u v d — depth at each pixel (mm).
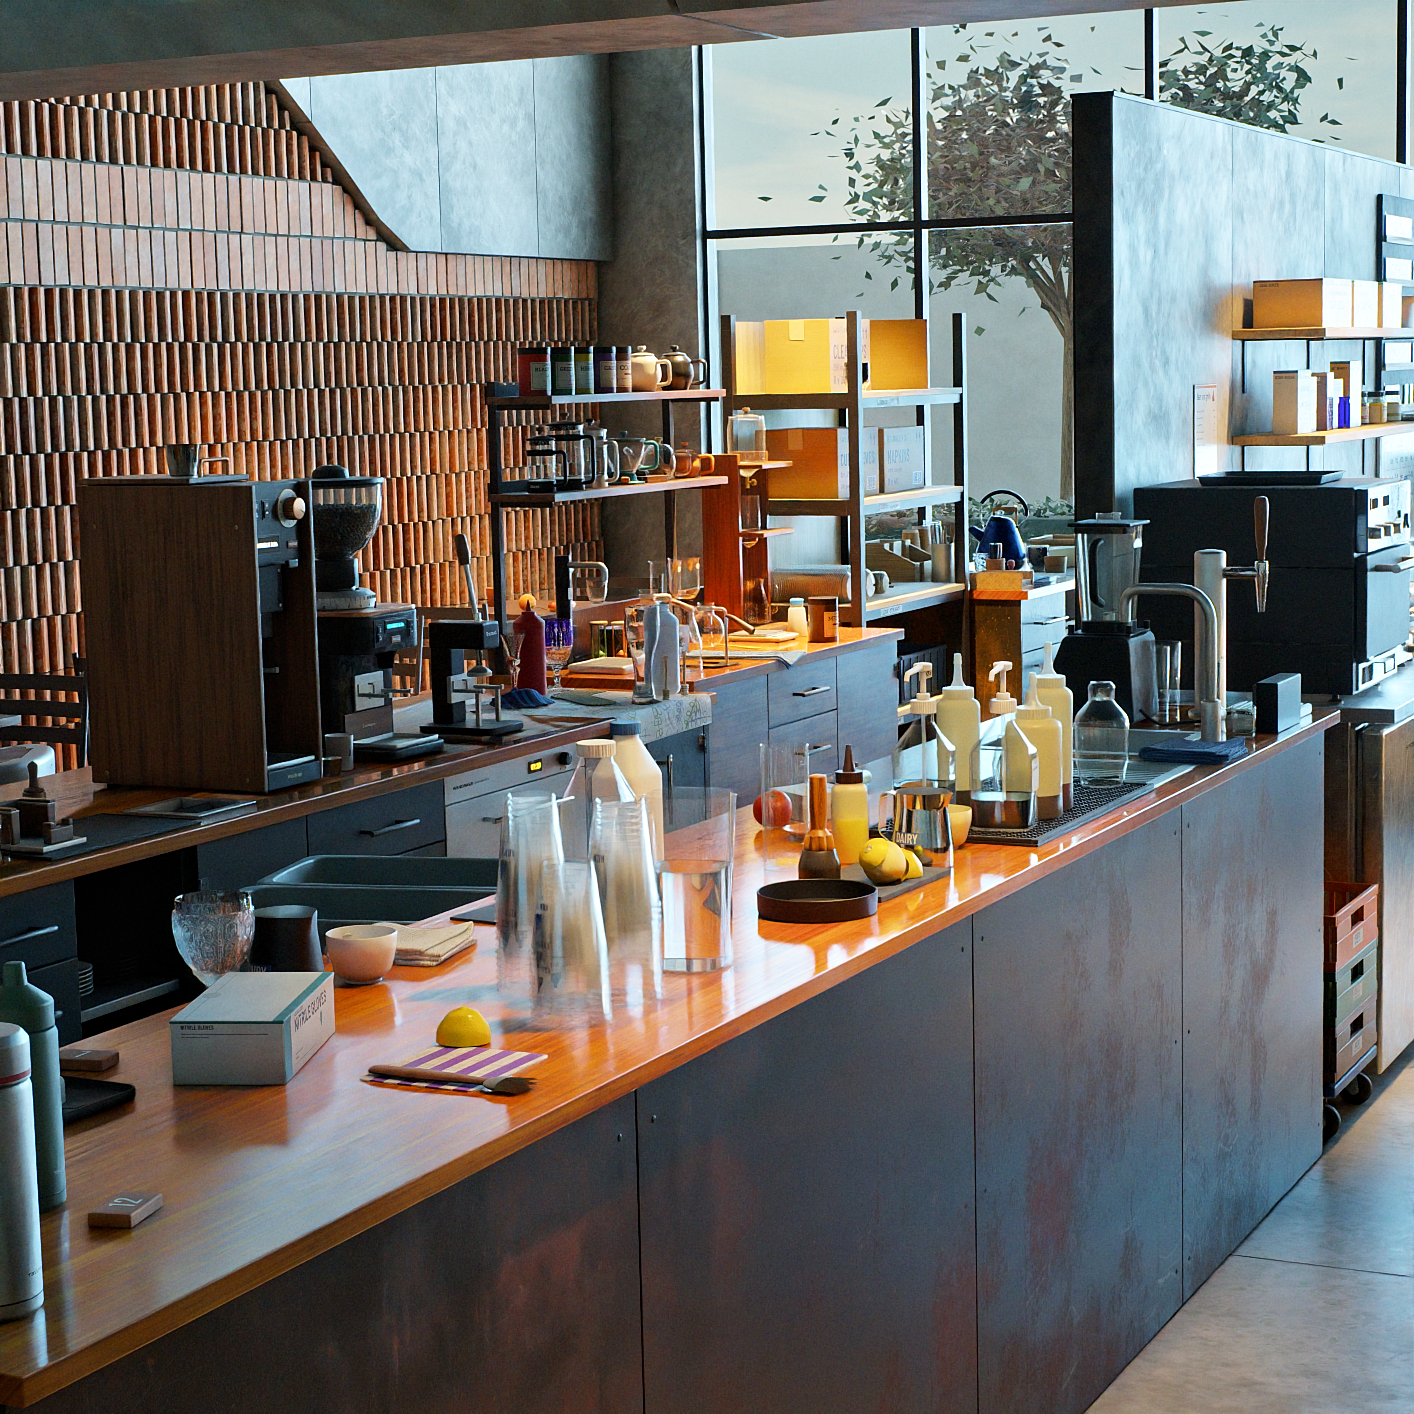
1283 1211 5509
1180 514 6419
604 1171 2959
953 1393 3933
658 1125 3071
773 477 8413
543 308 12150
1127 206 6452
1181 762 5075
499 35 2293
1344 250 8362
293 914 3312
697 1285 3173
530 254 11912
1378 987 6354
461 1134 2705
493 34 2286
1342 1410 4465
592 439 7237
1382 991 6358
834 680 7779
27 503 9115
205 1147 2680
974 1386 4010
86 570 5443
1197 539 6408
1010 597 9082
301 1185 2547
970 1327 3986
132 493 5370
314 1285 2471
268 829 5193
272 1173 2587
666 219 12459
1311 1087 5774
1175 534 6430
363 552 10966
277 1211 2469
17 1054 2178
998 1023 4048
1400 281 8928
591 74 12343
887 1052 3667
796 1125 3409
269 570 5381
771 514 8364
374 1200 2500
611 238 12563
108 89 2644
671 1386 3122
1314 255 8038
